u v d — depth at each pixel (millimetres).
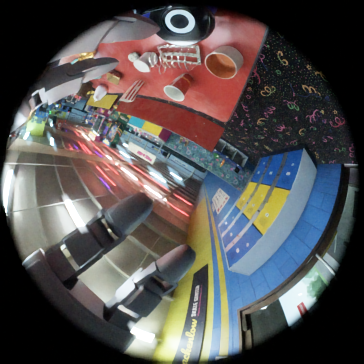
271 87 369
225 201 3512
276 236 679
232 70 133
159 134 2303
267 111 675
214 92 291
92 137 2641
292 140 679
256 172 1550
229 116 397
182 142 2799
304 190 553
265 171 1263
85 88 369
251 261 762
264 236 715
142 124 2366
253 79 430
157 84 379
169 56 164
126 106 981
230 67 134
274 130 839
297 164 596
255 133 1230
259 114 817
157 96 527
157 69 251
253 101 700
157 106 904
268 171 1175
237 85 193
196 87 309
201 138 861
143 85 419
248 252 764
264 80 356
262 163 1448
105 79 357
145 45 106
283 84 241
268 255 709
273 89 371
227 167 2625
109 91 597
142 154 2996
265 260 720
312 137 346
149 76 315
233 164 2292
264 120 840
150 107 920
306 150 507
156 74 290
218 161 2659
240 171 2556
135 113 964
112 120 2754
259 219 922
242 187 2588
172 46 108
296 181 584
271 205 836
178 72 247
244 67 110
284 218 648
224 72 144
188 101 456
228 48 65
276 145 1047
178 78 243
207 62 121
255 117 918
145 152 2968
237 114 1121
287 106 397
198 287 1411
